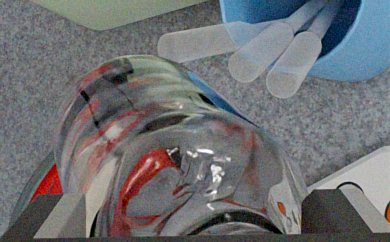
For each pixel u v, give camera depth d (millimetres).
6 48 565
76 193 134
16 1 563
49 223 116
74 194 133
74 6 465
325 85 462
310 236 70
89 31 535
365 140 450
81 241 70
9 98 562
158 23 512
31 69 554
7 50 564
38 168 462
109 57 527
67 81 541
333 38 457
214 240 70
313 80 465
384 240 69
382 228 110
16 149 557
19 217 119
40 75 551
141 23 518
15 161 557
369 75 439
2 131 563
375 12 375
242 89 485
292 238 70
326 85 462
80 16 481
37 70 552
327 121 461
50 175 457
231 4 395
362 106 452
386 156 428
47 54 549
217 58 493
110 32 528
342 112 457
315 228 118
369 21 371
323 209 121
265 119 477
